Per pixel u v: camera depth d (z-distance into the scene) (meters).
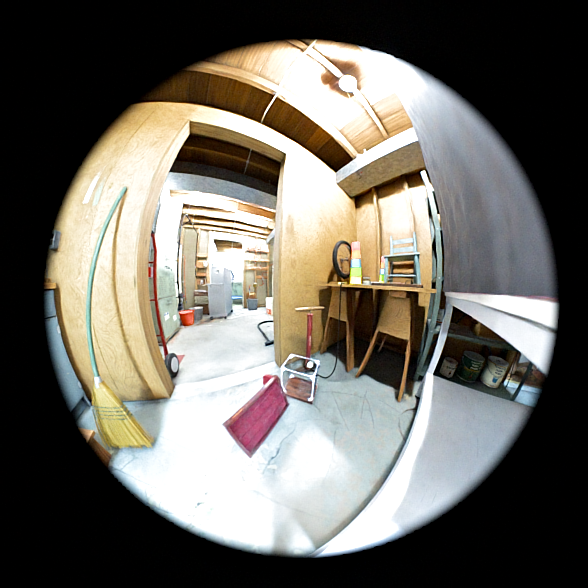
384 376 0.722
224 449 0.248
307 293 0.957
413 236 0.759
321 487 0.146
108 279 0.182
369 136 0.566
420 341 0.893
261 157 0.911
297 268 0.868
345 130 0.565
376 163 0.668
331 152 0.870
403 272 1.041
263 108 0.350
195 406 0.406
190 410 0.371
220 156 0.789
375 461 0.206
